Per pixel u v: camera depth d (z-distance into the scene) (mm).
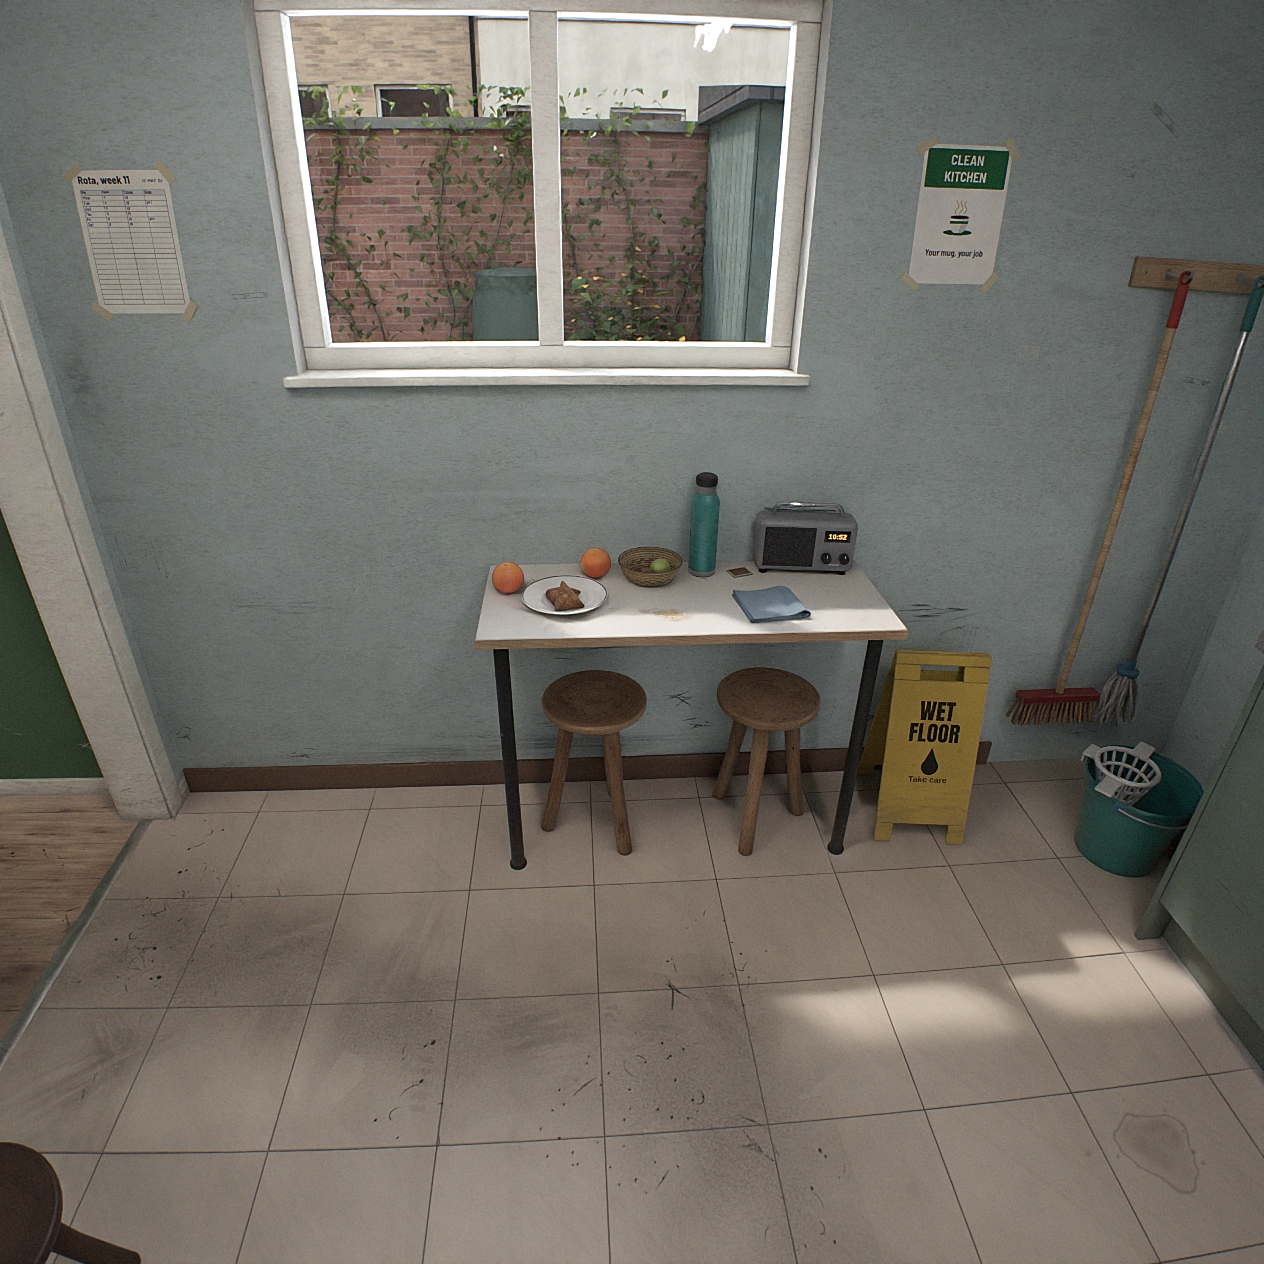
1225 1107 1569
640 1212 1412
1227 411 2056
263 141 1609
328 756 2376
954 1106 1592
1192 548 2257
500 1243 1360
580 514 2063
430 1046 1694
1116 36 1611
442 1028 1734
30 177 1583
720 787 2389
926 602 2275
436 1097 1595
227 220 1663
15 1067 1597
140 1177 1424
